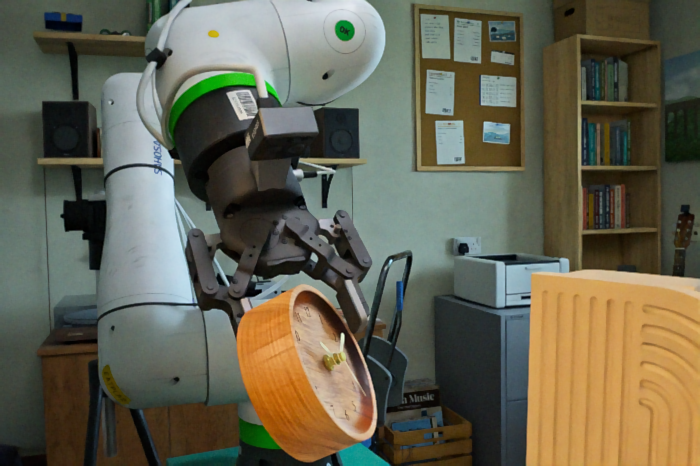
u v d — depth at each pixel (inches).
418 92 121.87
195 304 33.16
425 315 125.05
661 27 126.28
